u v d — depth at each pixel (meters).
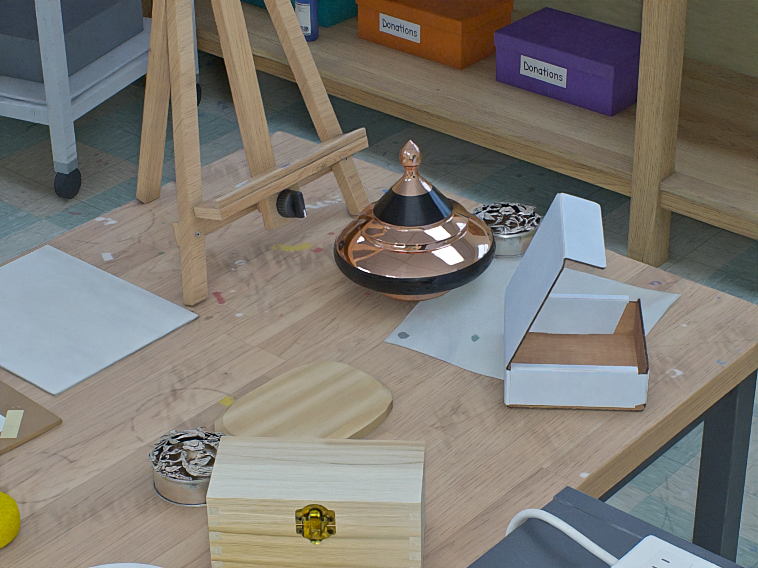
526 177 3.837
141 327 1.868
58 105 3.650
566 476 1.629
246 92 1.927
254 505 1.464
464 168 3.880
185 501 1.595
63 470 1.649
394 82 3.801
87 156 3.963
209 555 1.535
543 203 3.727
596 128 3.580
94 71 3.826
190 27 1.856
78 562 1.529
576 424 1.703
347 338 1.849
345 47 3.980
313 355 1.820
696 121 3.603
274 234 2.054
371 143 4.000
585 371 1.701
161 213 2.105
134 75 3.886
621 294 1.919
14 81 3.785
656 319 1.871
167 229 2.069
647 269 1.968
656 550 1.149
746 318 1.872
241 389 1.766
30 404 1.737
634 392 1.710
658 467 2.891
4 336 1.855
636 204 3.417
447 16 3.823
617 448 1.667
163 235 2.056
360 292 1.933
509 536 1.216
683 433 1.829
